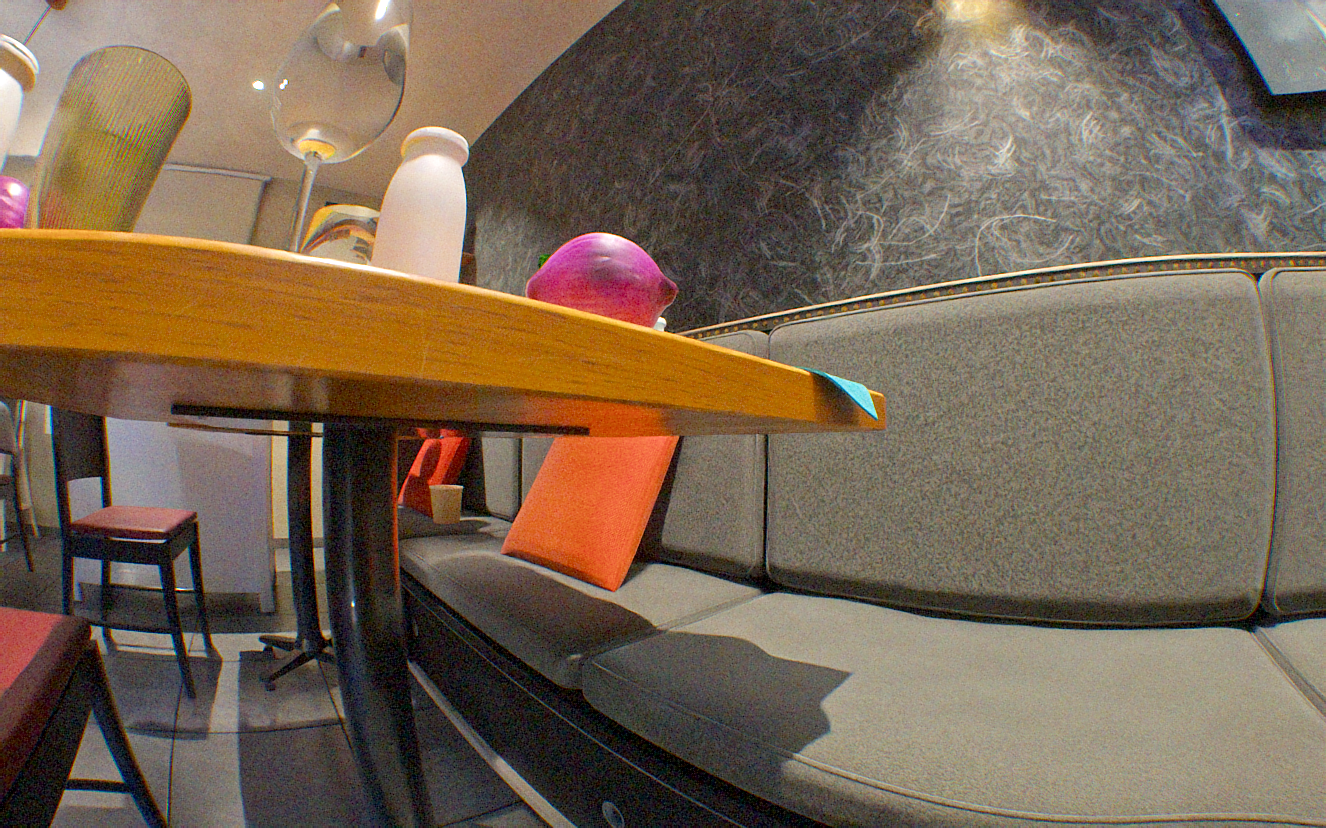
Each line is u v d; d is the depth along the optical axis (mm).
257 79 1508
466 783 781
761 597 779
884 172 828
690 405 222
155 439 1214
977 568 550
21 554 814
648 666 503
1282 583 185
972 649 472
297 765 682
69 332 57
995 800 214
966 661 447
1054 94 551
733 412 248
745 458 852
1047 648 418
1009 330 536
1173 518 353
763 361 270
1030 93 588
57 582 852
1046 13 508
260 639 1161
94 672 246
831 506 722
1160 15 290
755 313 1052
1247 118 220
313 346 113
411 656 1153
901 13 756
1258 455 249
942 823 225
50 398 137
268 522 1688
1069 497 468
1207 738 130
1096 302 444
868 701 377
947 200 738
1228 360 292
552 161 1769
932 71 729
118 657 711
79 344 61
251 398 171
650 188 1329
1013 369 532
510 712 742
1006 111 631
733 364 248
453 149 210
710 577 890
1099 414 444
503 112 2233
